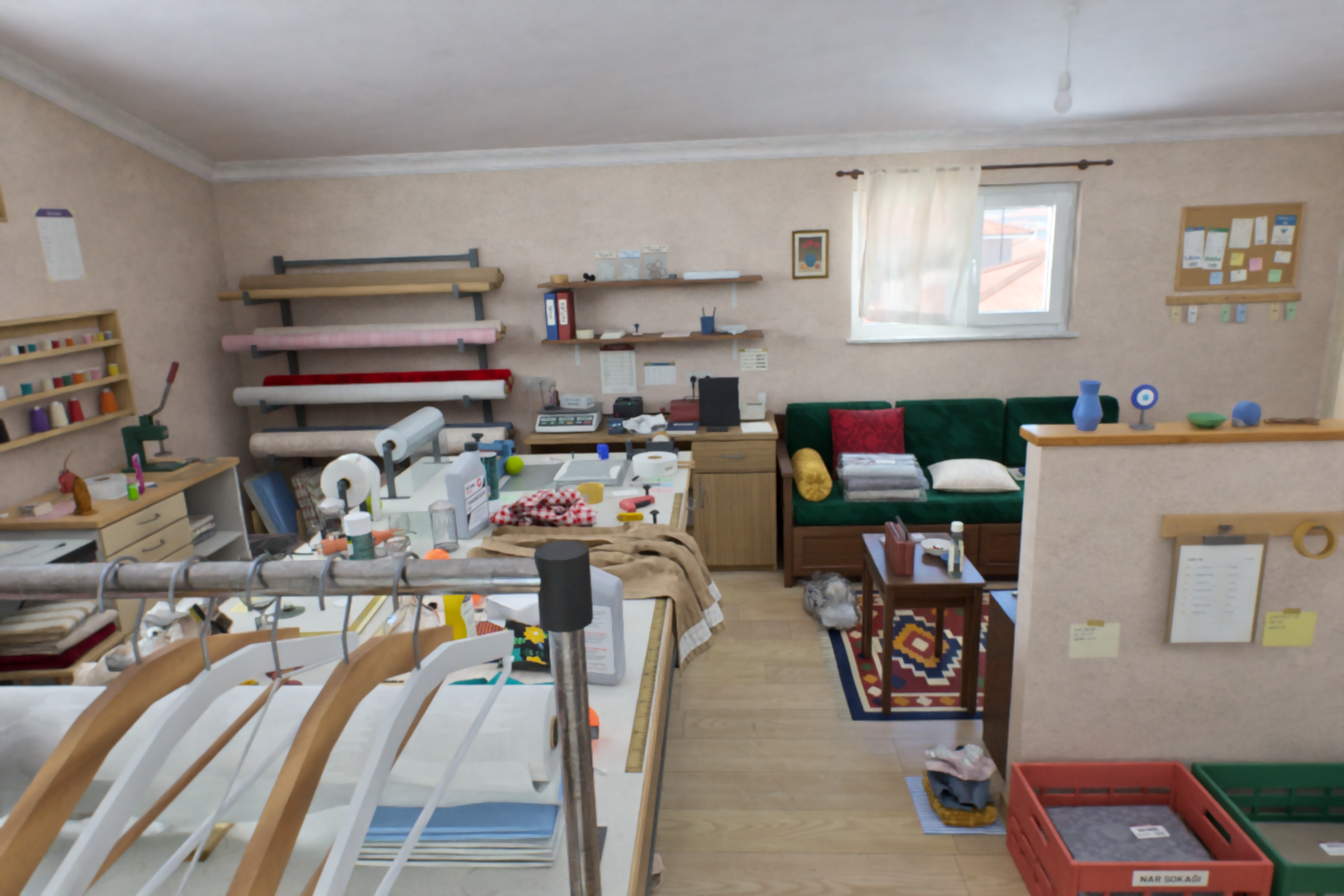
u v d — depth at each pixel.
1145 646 2.290
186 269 4.465
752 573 4.441
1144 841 2.169
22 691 1.139
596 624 1.575
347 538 2.074
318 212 4.709
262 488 4.816
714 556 4.419
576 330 4.593
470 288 4.363
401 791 1.173
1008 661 2.624
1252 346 4.593
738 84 3.726
